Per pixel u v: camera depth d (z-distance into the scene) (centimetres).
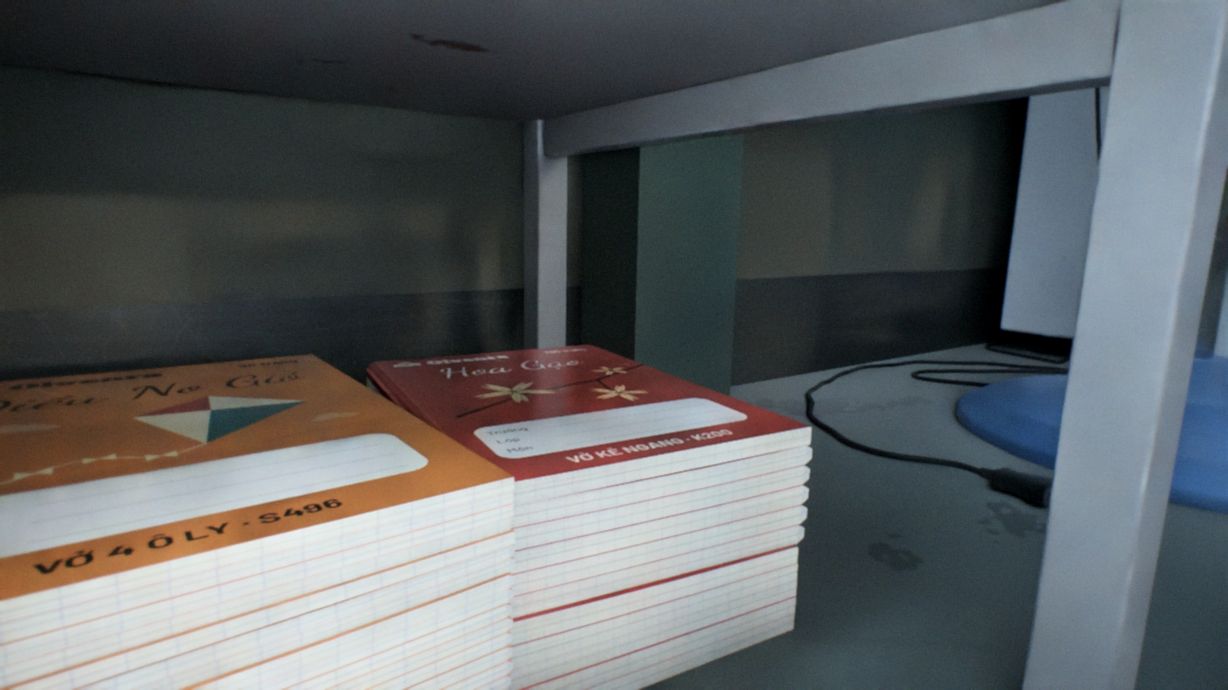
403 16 28.8
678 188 63.3
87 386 31.1
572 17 28.4
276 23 30.4
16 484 19.8
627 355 64.4
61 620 14.7
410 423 27.1
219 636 16.8
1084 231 104.6
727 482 30.9
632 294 62.9
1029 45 26.0
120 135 46.7
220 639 16.8
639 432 31.5
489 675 22.4
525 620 26.4
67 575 15.0
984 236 116.8
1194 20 21.6
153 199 48.3
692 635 31.1
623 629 29.0
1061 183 106.7
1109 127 23.7
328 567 18.4
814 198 89.6
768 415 34.8
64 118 44.9
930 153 103.5
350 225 56.4
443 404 35.4
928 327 110.9
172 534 17.1
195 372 34.5
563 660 27.7
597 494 27.4
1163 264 22.7
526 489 25.5
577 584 27.6
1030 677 27.5
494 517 21.6
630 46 32.9
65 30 32.4
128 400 29.0
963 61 28.1
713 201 66.1
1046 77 25.6
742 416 34.5
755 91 37.7
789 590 34.1
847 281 96.4
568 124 54.6
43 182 44.8
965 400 75.3
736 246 68.9
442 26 30.2
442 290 61.9
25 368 45.7
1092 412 24.9
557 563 26.9
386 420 27.4
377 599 19.5
